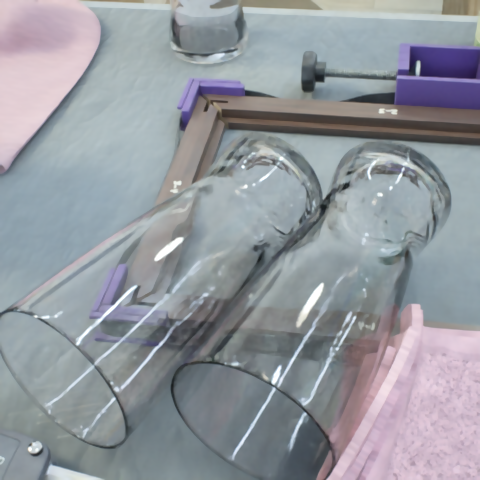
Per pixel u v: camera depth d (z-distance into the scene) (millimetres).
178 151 544
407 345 332
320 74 593
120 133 588
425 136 556
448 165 540
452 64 593
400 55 580
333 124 570
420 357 387
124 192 537
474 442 365
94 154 571
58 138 588
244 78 635
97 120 603
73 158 569
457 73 598
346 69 595
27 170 561
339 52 657
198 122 568
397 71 569
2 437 379
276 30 689
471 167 537
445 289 457
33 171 560
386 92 580
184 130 580
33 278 482
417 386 381
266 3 1245
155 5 737
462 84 552
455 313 443
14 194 542
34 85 636
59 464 386
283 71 640
